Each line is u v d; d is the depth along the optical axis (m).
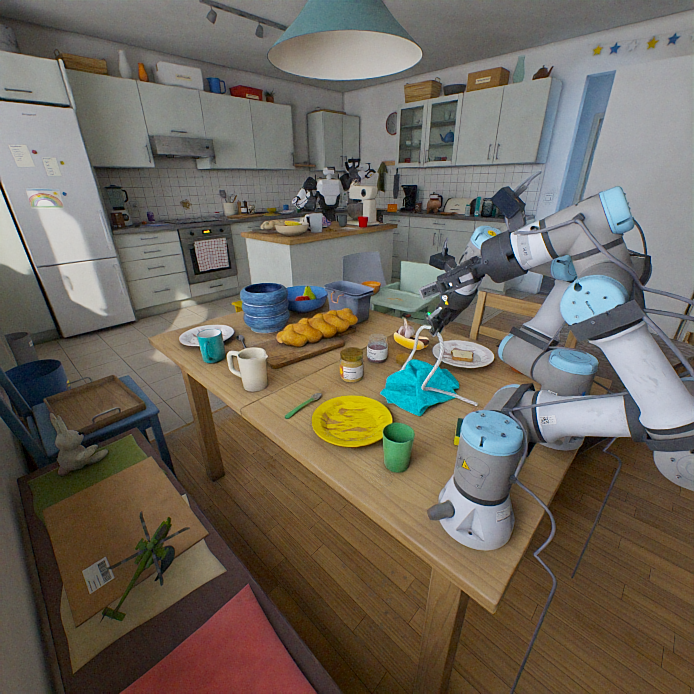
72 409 1.438
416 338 1.001
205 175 4.214
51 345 3.101
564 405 0.560
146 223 3.744
